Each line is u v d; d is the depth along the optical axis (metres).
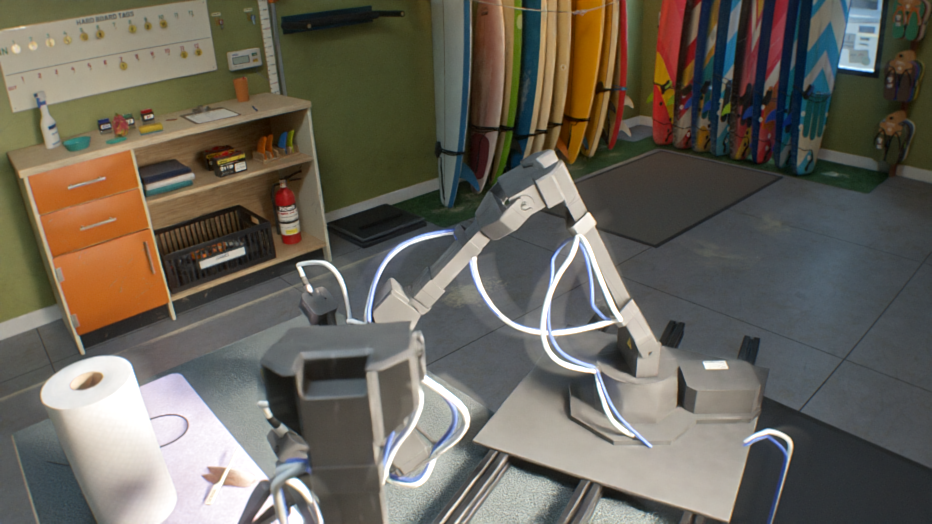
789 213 3.882
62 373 0.834
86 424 0.773
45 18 2.755
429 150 4.515
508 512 0.884
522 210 0.815
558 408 1.031
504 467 0.950
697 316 2.857
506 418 1.017
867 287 2.976
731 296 2.998
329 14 3.689
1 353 2.881
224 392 1.181
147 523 0.864
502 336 2.817
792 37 4.179
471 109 4.546
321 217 3.525
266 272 3.440
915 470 1.871
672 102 5.064
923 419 2.088
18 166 2.517
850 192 4.161
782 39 4.396
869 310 2.784
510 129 4.279
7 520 1.902
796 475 1.924
